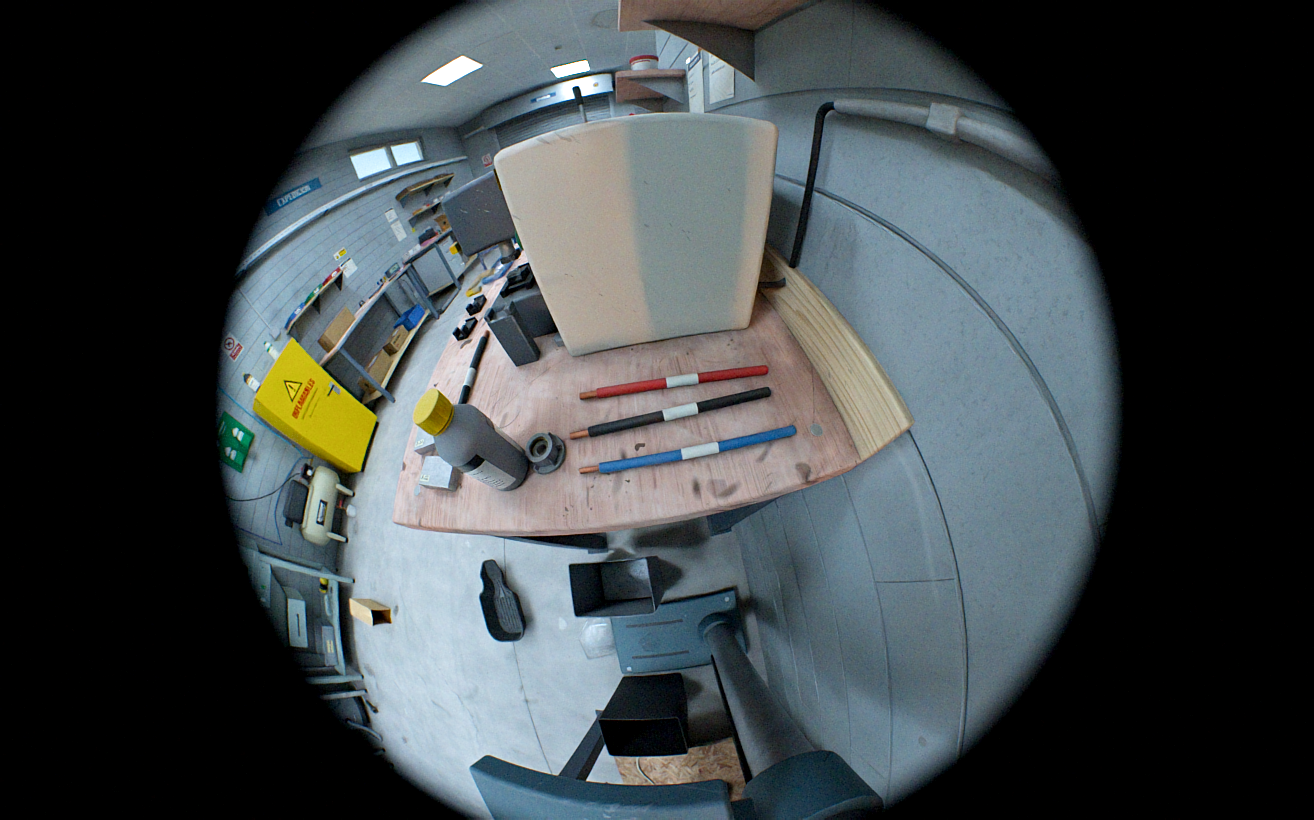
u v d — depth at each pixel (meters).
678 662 0.624
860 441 0.217
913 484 0.157
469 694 0.420
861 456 0.216
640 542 0.935
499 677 0.530
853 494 0.254
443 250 2.076
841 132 0.110
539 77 1.279
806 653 0.331
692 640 0.675
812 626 0.329
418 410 0.127
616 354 0.315
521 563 0.871
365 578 0.613
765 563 0.608
